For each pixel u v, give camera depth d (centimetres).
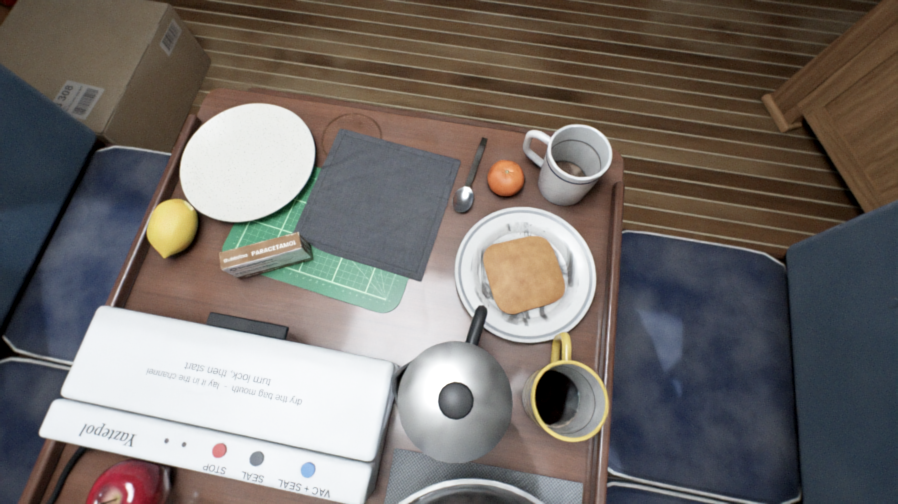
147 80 134.1
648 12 166.3
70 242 92.8
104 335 49.4
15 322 87.4
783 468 76.9
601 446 49.7
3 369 84.4
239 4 170.7
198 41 165.1
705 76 156.4
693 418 79.7
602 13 166.5
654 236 91.5
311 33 165.5
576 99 154.1
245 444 45.3
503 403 35.1
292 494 50.4
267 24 167.3
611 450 78.2
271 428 46.0
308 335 56.2
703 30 163.1
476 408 34.5
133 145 133.3
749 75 156.3
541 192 61.6
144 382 47.7
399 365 54.9
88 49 131.6
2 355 90.3
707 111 151.7
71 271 90.6
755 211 139.3
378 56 161.5
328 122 66.6
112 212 94.9
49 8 137.1
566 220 60.8
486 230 58.9
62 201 92.7
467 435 34.0
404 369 37.3
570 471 50.7
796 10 165.6
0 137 78.9
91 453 52.1
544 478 50.3
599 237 60.0
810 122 138.2
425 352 36.7
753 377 81.9
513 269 56.6
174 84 145.3
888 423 61.1
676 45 161.1
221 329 49.8
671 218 139.0
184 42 146.2
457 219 61.1
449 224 60.9
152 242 56.1
